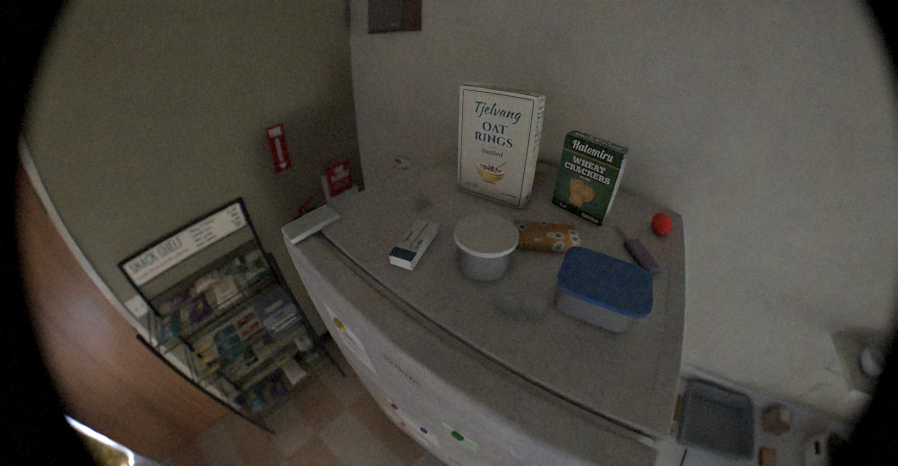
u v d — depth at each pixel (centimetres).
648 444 22.6
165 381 80.4
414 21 98.0
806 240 44.7
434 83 112.1
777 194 49.2
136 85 52.8
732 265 65.6
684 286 45.2
